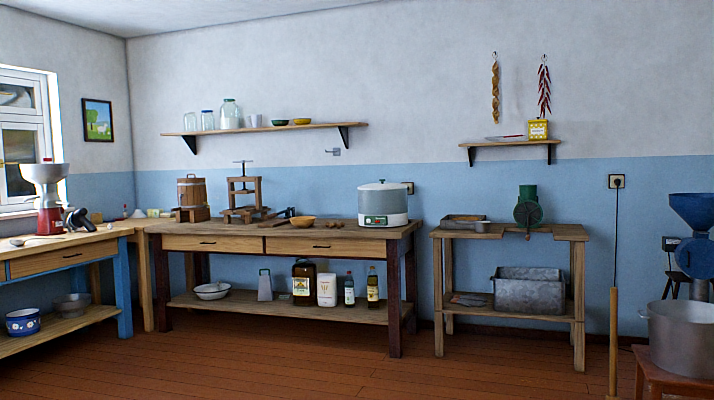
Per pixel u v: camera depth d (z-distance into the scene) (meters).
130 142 4.362
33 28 3.524
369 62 3.587
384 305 3.449
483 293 3.386
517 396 2.553
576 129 3.162
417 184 3.543
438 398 2.560
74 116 3.834
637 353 2.310
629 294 3.138
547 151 3.231
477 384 2.701
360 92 3.629
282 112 3.859
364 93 3.620
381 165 3.622
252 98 3.938
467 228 3.102
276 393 2.675
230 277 4.153
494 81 3.249
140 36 4.257
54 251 3.066
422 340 3.371
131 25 3.916
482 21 3.300
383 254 3.067
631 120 3.053
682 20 2.919
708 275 2.644
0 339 3.019
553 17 3.152
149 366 3.089
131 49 4.301
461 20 3.345
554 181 3.232
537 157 3.255
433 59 3.430
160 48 4.197
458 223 2.993
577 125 3.158
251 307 3.507
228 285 3.910
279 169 3.910
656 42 2.973
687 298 3.031
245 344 3.406
